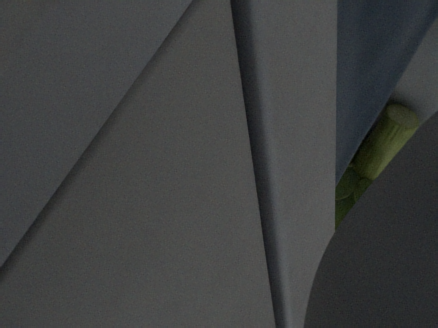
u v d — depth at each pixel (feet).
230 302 0.494
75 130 0.268
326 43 0.435
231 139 0.391
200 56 0.329
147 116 0.313
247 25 0.359
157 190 0.347
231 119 0.381
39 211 0.270
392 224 0.229
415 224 0.217
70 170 0.287
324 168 0.530
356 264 0.234
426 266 0.200
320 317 0.237
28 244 0.281
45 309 0.308
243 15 0.354
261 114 0.411
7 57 0.226
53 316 0.316
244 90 0.401
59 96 0.252
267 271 0.535
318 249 0.605
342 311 0.225
